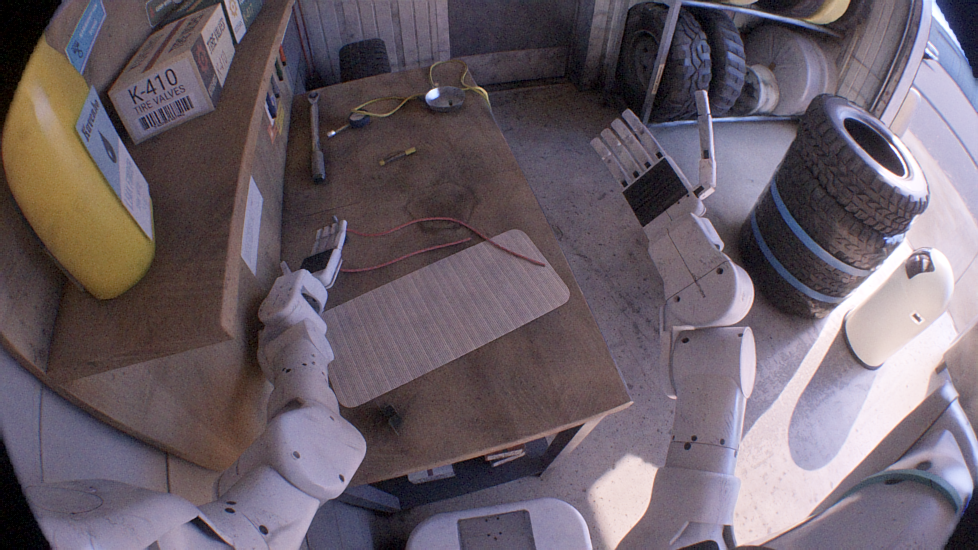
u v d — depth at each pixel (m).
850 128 1.550
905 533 0.058
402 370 0.730
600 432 1.546
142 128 0.292
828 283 1.572
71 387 0.198
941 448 0.086
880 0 1.566
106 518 0.097
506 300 0.815
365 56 1.627
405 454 0.650
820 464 1.413
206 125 0.307
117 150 0.193
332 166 1.031
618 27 2.243
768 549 0.083
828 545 0.074
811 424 1.523
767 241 1.803
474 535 1.145
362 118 1.102
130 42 0.306
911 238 2.237
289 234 0.902
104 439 0.251
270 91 0.963
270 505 0.256
